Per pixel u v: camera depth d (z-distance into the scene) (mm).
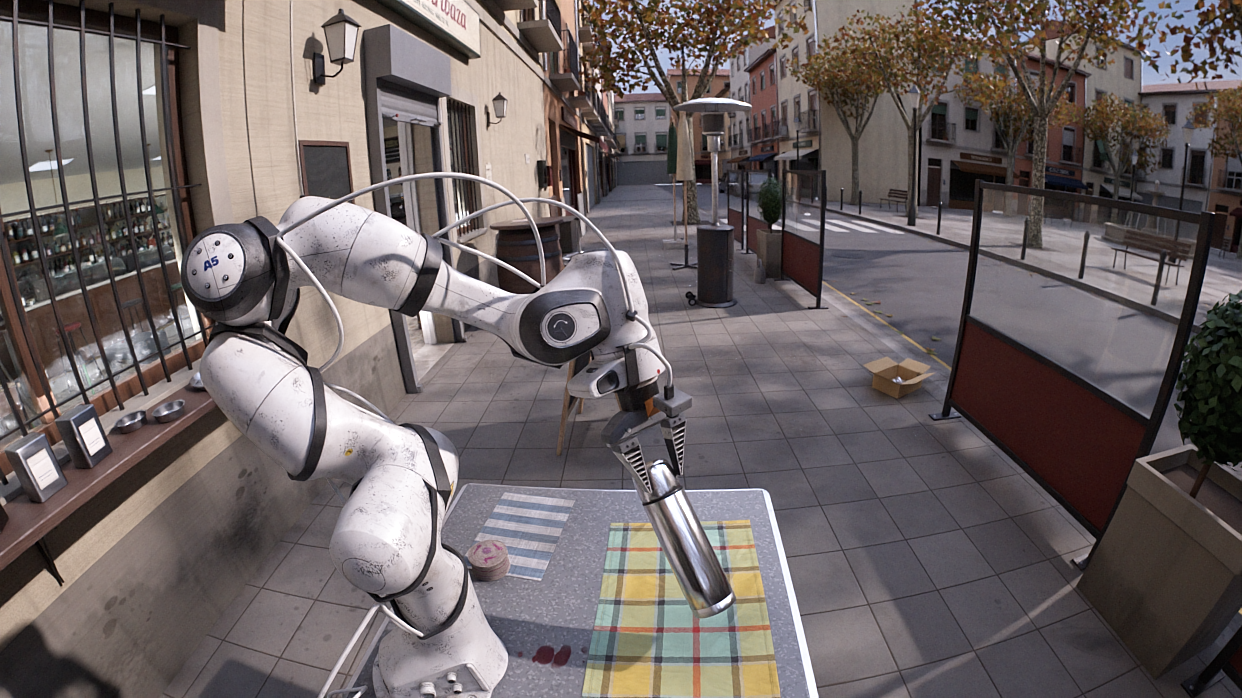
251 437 434
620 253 612
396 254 501
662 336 4271
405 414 3020
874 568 1615
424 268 539
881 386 3022
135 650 907
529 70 7510
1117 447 1297
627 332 612
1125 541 1070
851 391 3065
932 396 2896
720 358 3734
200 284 365
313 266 471
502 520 983
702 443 2598
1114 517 1139
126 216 1088
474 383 3470
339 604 1504
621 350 615
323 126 2212
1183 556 822
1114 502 1281
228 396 415
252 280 399
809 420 2751
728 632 691
